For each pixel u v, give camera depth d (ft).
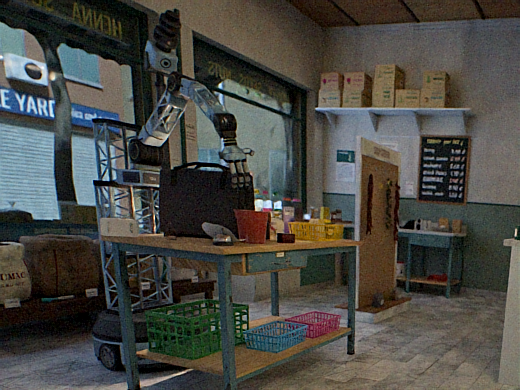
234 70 16.120
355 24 18.287
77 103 40.444
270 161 40.805
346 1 16.377
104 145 43.615
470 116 18.036
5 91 34.979
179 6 12.562
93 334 7.893
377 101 18.148
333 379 8.504
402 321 13.604
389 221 14.019
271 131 40.148
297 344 8.391
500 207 18.448
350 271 9.609
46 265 9.280
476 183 18.532
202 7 13.281
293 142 19.998
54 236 10.088
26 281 8.841
